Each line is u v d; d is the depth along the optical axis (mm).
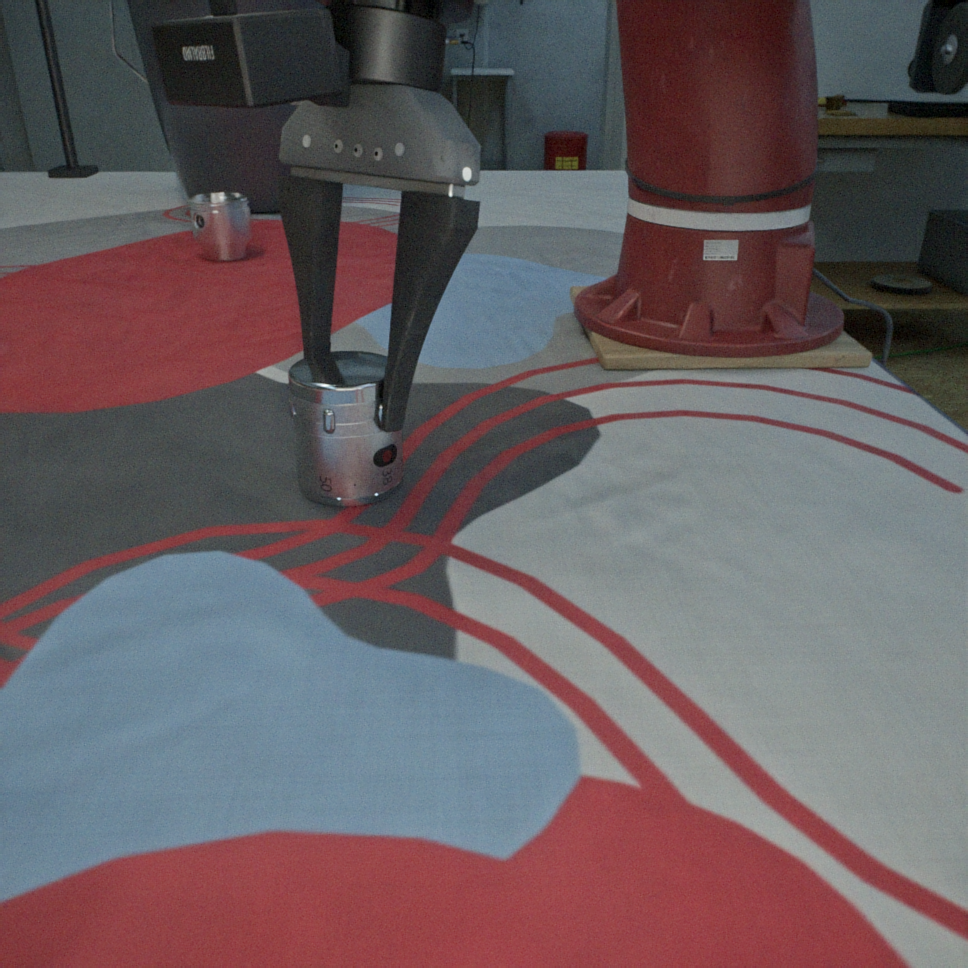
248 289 853
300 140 457
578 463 518
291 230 479
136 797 294
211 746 315
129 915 255
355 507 470
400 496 481
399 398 451
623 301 695
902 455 529
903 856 274
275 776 302
